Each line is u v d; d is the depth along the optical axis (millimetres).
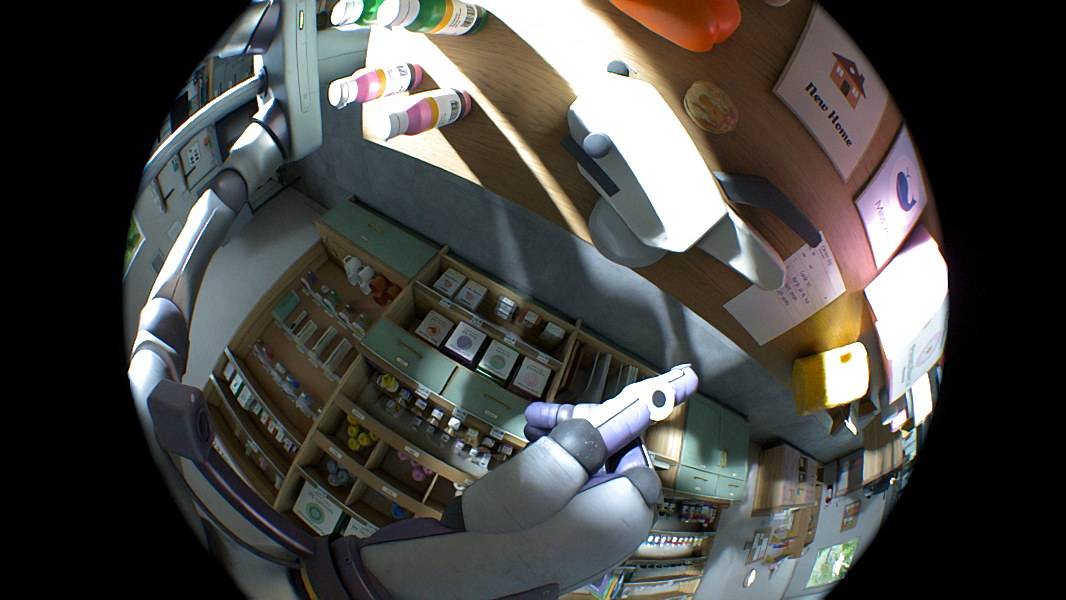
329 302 1359
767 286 168
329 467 792
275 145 241
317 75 215
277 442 830
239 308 1062
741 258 166
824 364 174
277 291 1162
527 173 229
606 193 175
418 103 139
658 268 249
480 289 1567
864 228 86
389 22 68
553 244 1278
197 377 586
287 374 1081
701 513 1158
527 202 254
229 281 1079
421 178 1250
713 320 263
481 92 178
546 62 143
